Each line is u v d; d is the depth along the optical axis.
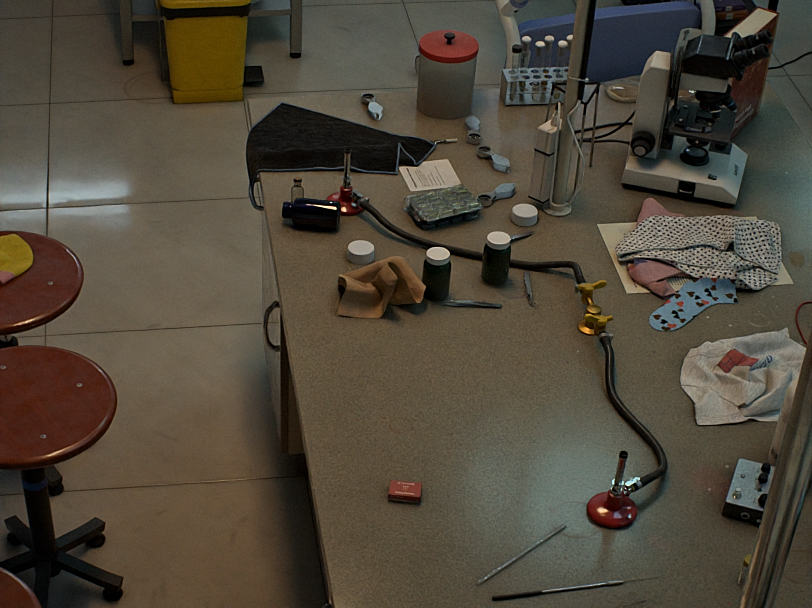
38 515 3.467
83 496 3.850
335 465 2.794
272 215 3.363
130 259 4.589
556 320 3.134
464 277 3.228
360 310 3.117
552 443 2.862
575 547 2.667
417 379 2.980
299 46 5.484
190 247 4.646
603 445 2.864
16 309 3.502
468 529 2.689
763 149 3.655
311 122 3.644
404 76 5.451
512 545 2.664
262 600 3.623
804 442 2.170
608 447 2.860
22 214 4.736
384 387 2.959
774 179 3.560
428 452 2.830
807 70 5.627
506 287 3.209
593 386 2.987
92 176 4.906
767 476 2.750
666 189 3.469
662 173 3.457
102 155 4.998
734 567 2.645
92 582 3.584
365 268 3.177
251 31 5.649
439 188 3.469
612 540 2.683
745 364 2.985
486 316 3.134
